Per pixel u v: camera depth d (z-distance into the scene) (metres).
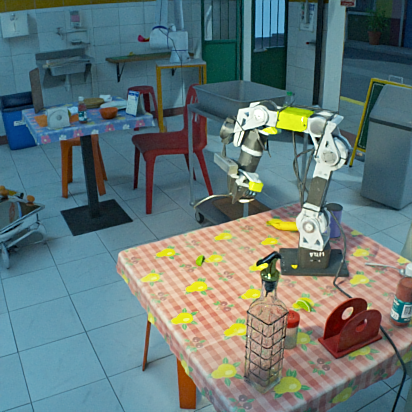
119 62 4.779
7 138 4.619
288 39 4.616
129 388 1.773
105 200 3.420
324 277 1.174
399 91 3.040
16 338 2.032
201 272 1.209
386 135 3.071
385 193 3.213
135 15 4.962
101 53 4.948
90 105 2.921
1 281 2.459
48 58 4.678
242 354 0.928
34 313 2.205
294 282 1.158
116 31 4.932
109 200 3.399
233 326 1.010
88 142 2.921
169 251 1.309
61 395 1.730
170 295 1.119
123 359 1.924
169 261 1.260
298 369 0.884
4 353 1.938
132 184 3.691
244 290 1.133
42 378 1.810
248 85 2.805
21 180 3.824
